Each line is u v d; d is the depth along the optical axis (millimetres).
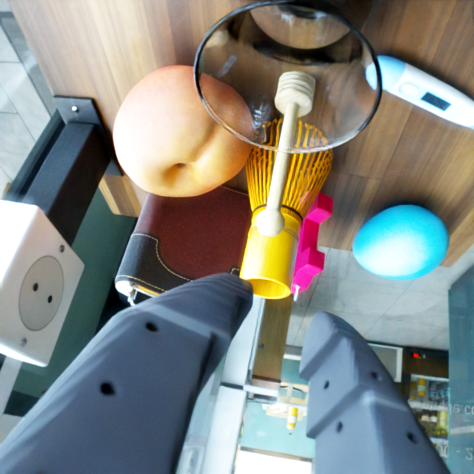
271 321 2501
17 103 1653
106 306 584
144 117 189
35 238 227
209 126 194
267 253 216
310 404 58
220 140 199
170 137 188
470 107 202
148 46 221
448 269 2214
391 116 233
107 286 569
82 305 497
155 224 284
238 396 1666
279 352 2403
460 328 2115
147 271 269
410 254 272
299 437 3761
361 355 54
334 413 52
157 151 192
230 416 1625
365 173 284
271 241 219
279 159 186
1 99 1644
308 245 291
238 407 1643
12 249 211
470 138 232
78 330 494
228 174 215
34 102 1631
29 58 1399
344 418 50
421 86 197
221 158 203
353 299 2849
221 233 308
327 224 354
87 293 507
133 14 203
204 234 303
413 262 274
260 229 170
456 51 185
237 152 207
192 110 188
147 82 196
